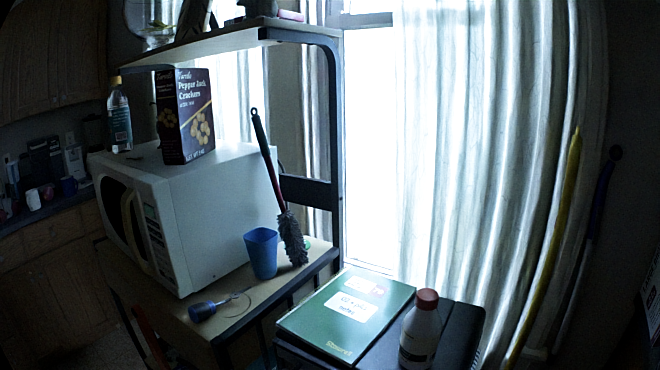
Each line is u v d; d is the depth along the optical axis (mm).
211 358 509
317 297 614
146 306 620
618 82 484
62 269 1216
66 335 1202
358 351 478
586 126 539
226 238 641
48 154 1258
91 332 1358
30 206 1054
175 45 583
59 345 1151
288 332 531
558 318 694
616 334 597
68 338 1211
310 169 986
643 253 527
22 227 990
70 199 1242
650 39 391
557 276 649
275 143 997
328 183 761
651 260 514
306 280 691
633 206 528
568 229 613
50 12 1056
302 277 678
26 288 997
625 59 456
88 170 1645
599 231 591
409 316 434
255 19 460
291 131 954
